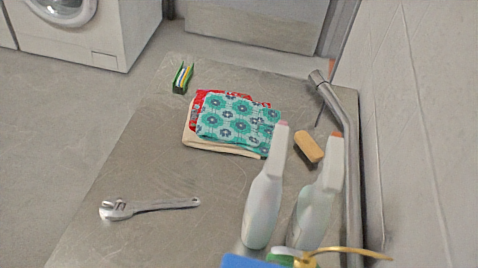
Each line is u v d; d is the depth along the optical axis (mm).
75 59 2527
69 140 2126
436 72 692
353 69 1408
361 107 1165
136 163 938
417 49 810
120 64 2480
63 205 1856
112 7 2201
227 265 587
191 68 1165
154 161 948
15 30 2457
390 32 1039
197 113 1036
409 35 881
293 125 1082
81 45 2434
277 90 1179
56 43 2467
